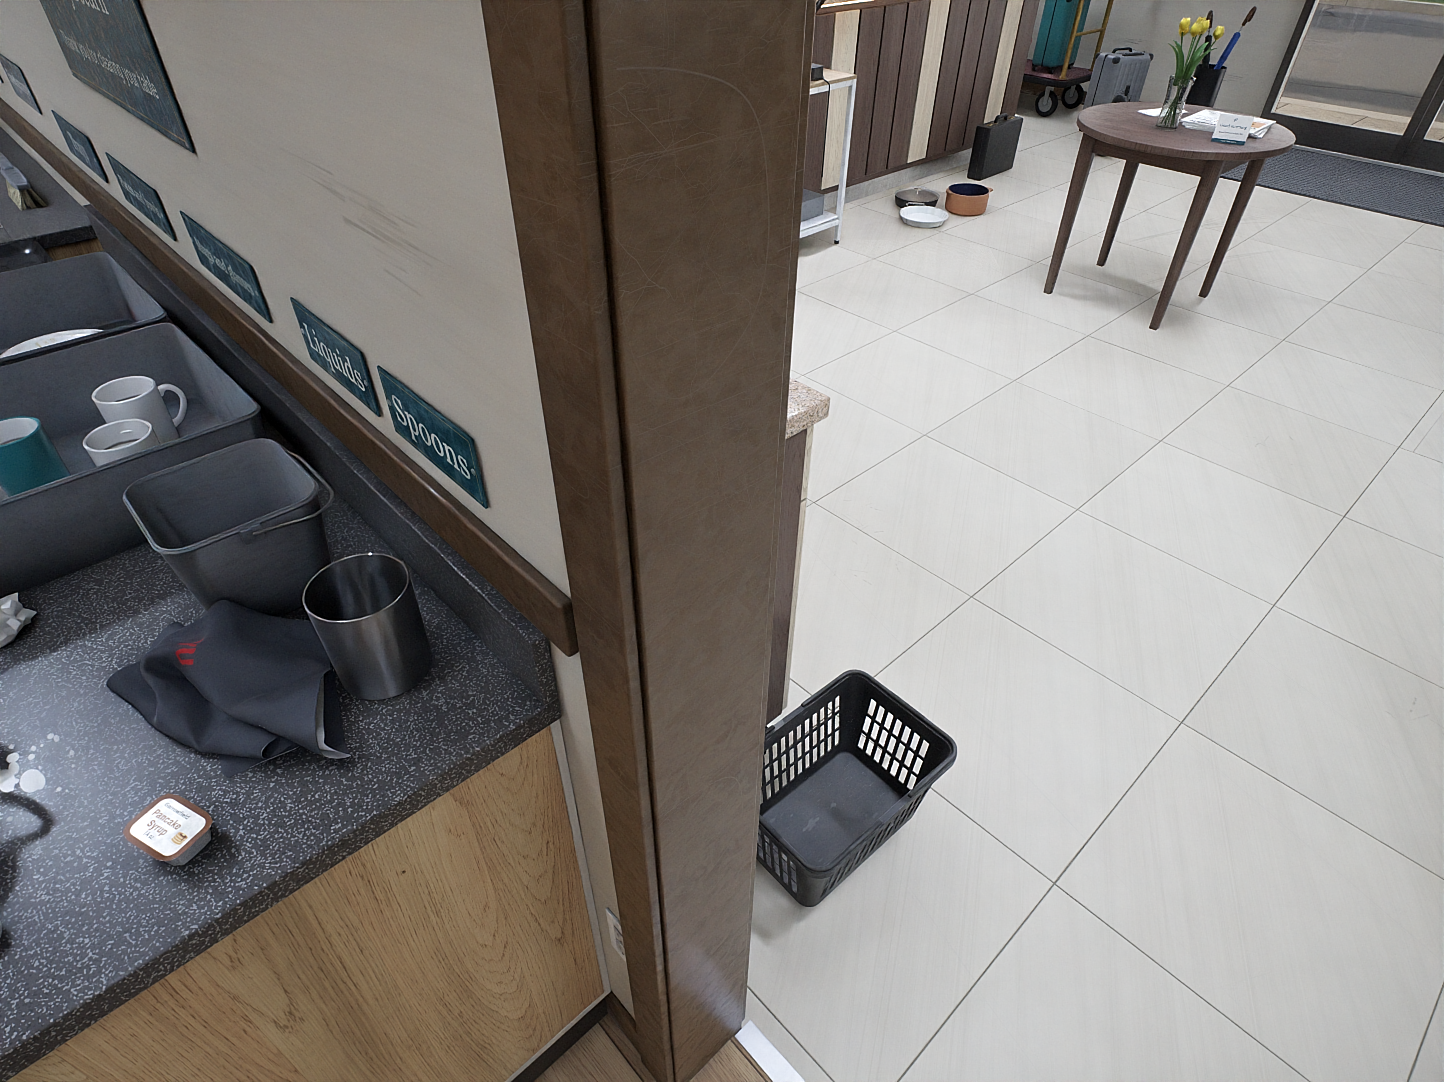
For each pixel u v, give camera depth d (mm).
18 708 880
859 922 1618
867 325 3677
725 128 476
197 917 710
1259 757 1925
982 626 2244
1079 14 6141
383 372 842
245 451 1014
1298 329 3689
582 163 430
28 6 1390
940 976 1541
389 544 1085
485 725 869
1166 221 4774
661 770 798
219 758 833
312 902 799
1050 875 1696
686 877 968
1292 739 1965
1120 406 3155
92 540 1040
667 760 796
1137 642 2204
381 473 980
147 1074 757
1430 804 1833
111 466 1008
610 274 475
